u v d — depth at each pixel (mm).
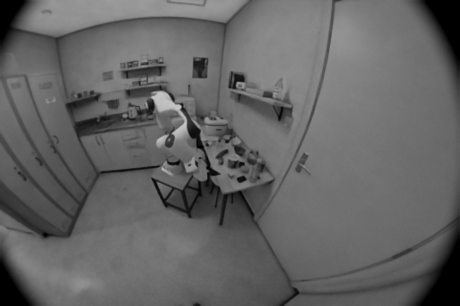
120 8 529
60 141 656
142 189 1438
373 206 249
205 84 1865
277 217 907
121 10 568
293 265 652
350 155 372
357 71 262
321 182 532
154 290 504
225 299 542
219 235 1094
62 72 660
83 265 388
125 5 517
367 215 266
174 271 700
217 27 1329
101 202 1056
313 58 441
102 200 1085
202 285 634
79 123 1211
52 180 500
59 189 573
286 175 809
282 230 835
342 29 234
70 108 1007
